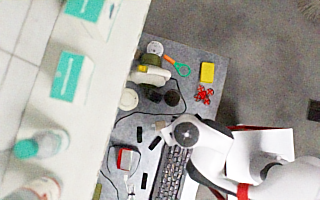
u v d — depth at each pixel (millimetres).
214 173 576
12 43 391
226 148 578
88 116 497
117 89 507
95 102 501
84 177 485
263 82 1891
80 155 489
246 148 1099
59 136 425
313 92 1916
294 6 1974
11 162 477
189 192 987
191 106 1021
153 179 982
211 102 1029
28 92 486
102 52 511
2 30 359
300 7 1963
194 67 1038
